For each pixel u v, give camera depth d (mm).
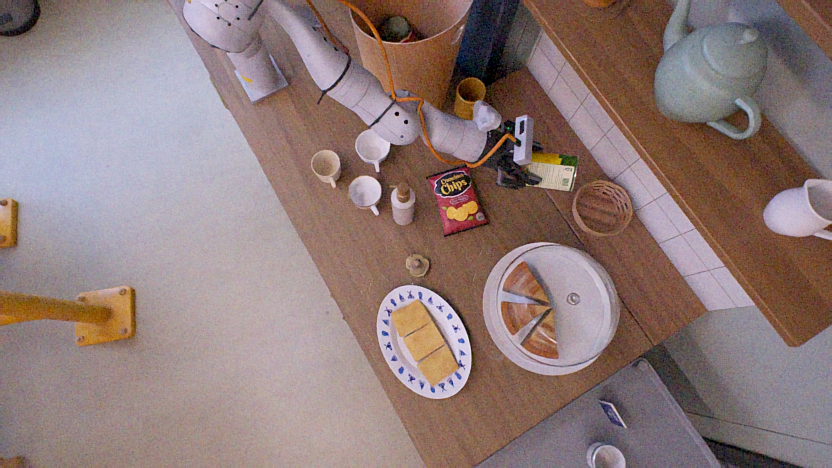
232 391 1906
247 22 611
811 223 629
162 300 1993
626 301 1123
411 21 1160
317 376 1926
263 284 2017
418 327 1075
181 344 1949
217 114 2215
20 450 1841
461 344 1070
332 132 1220
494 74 1480
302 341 1960
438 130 811
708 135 728
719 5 728
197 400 1895
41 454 1838
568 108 1203
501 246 1152
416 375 1055
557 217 1173
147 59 2280
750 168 715
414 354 1060
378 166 1146
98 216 2080
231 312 1985
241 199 2111
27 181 2114
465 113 1203
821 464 1069
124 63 2272
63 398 1890
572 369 987
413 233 1156
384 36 1125
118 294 1964
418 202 1176
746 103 631
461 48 1247
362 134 1164
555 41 778
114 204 2095
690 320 1115
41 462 1831
